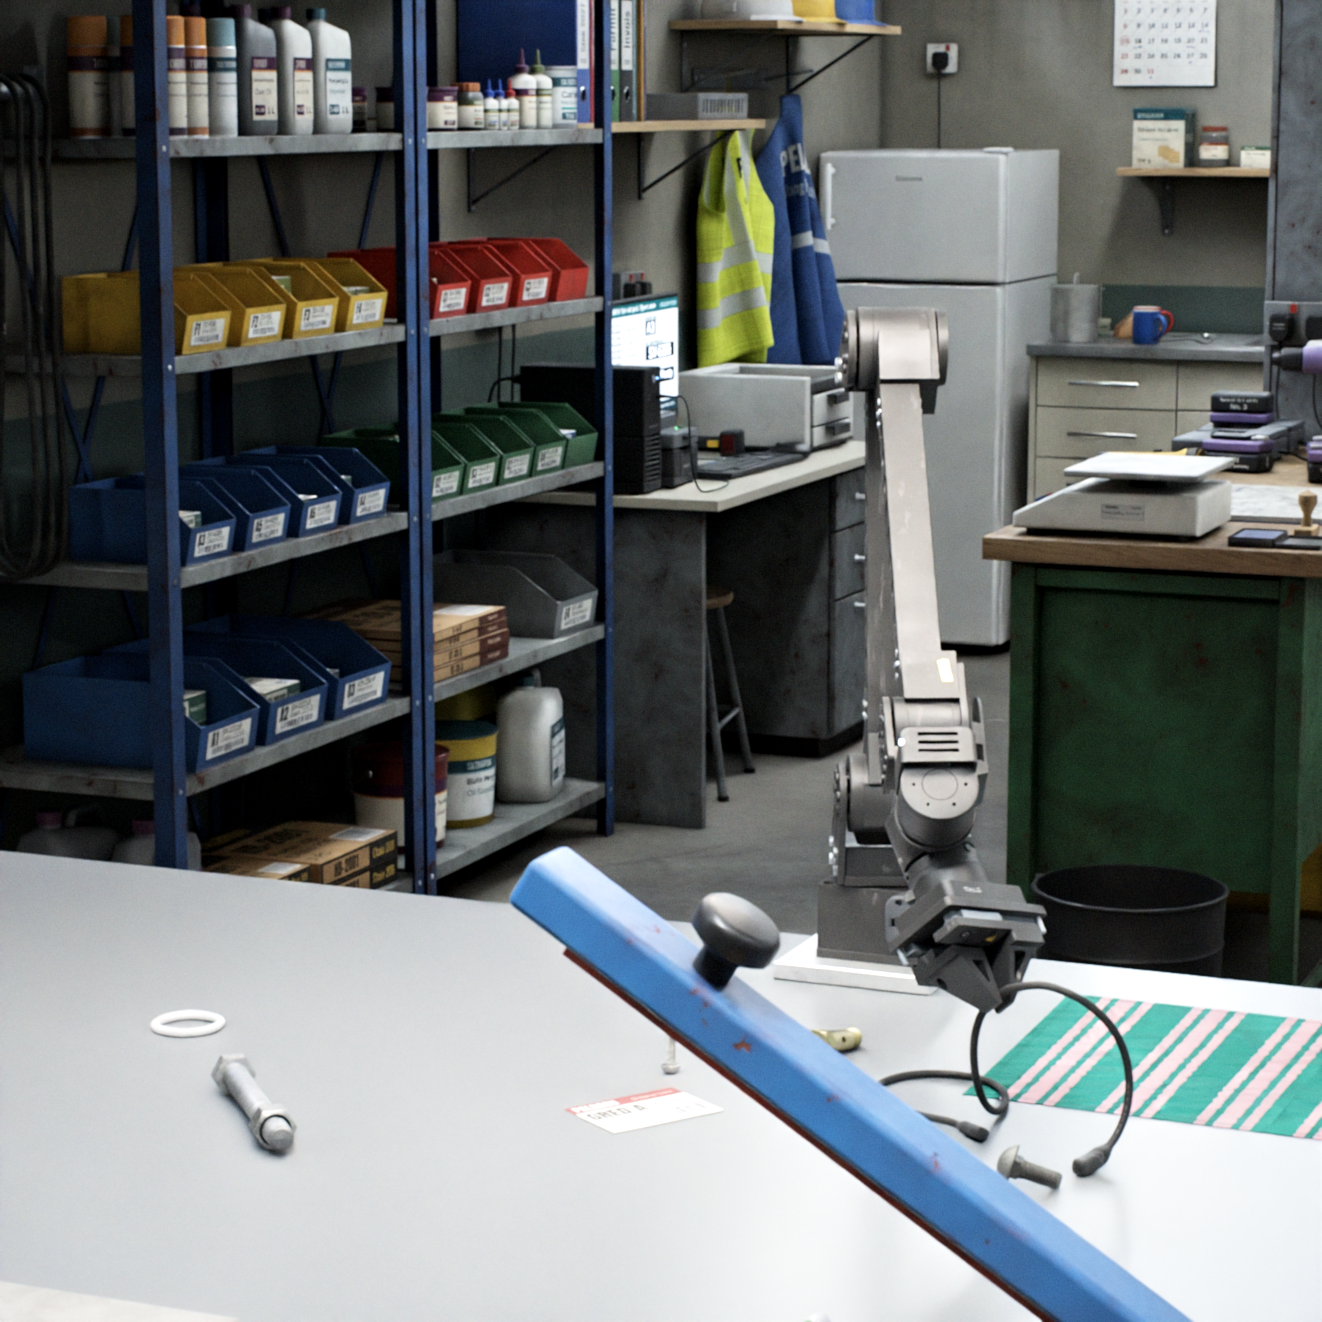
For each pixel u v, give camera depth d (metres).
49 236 5.365
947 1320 2.086
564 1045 2.690
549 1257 2.199
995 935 2.399
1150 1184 2.345
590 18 7.281
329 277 6.001
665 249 8.538
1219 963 4.987
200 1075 2.609
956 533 9.493
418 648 6.318
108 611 6.123
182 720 5.507
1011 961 2.398
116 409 6.105
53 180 5.861
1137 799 5.274
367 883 6.230
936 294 9.403
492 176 7.543
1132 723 5.257
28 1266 2.184
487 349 7.577
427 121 6.310
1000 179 9.281
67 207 5.908
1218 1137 2.451
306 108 5.915
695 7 8.624
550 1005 2.809
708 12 8.500
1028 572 5.237
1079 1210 2.291
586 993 2.846
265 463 6.056
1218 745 5.209
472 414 7.005
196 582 5.530
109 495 5.568
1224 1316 2.092
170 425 5.411
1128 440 9.347
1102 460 5.301
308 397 6.792
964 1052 2.669
